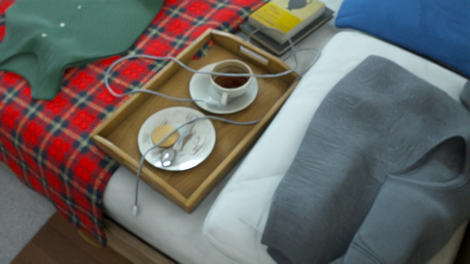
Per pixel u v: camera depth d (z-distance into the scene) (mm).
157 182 855
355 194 753
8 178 1572
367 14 1073
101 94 1048
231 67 1011
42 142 987
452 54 984
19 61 1112
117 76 1076
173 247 890
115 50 1114
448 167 741
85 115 1016
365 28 1075
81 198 978
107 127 954
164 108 1009
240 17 1160
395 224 676
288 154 824
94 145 970
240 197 802
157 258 999
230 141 962
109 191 928
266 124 961
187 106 1012
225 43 1084
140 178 920
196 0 1219
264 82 1046
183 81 1050
